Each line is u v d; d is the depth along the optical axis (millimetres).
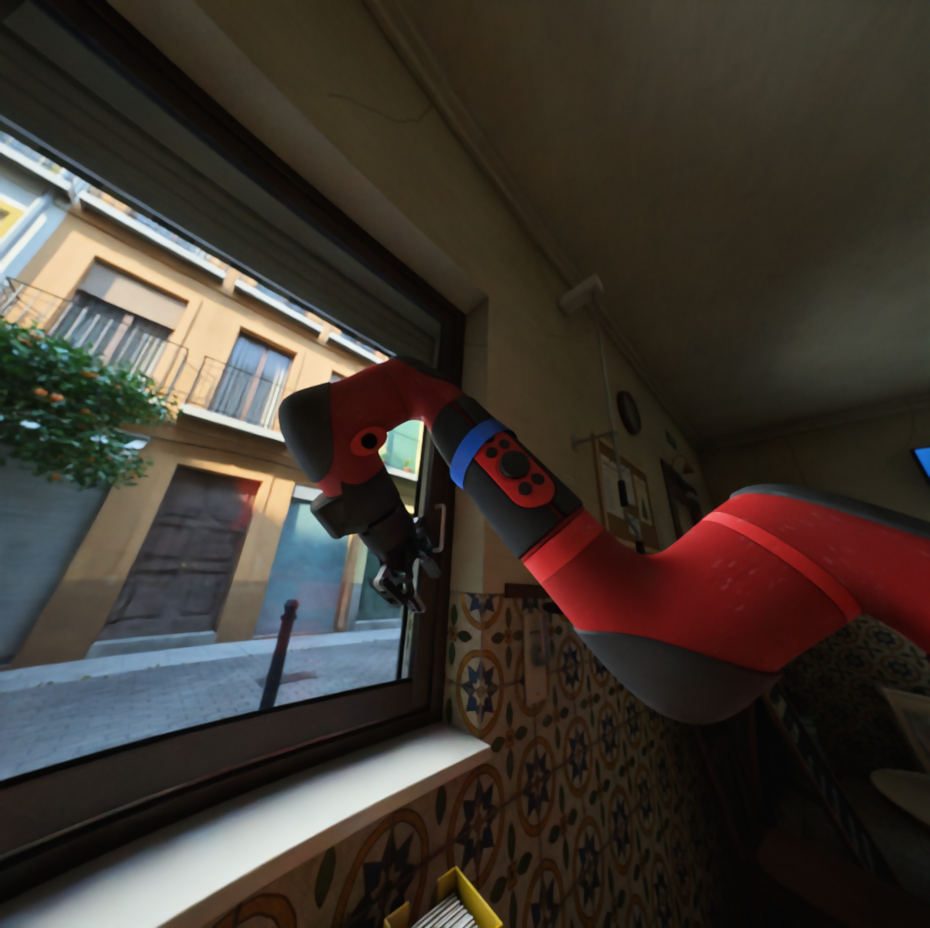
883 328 2156
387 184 869
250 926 384
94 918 334
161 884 358
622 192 1454
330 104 787
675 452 2855
